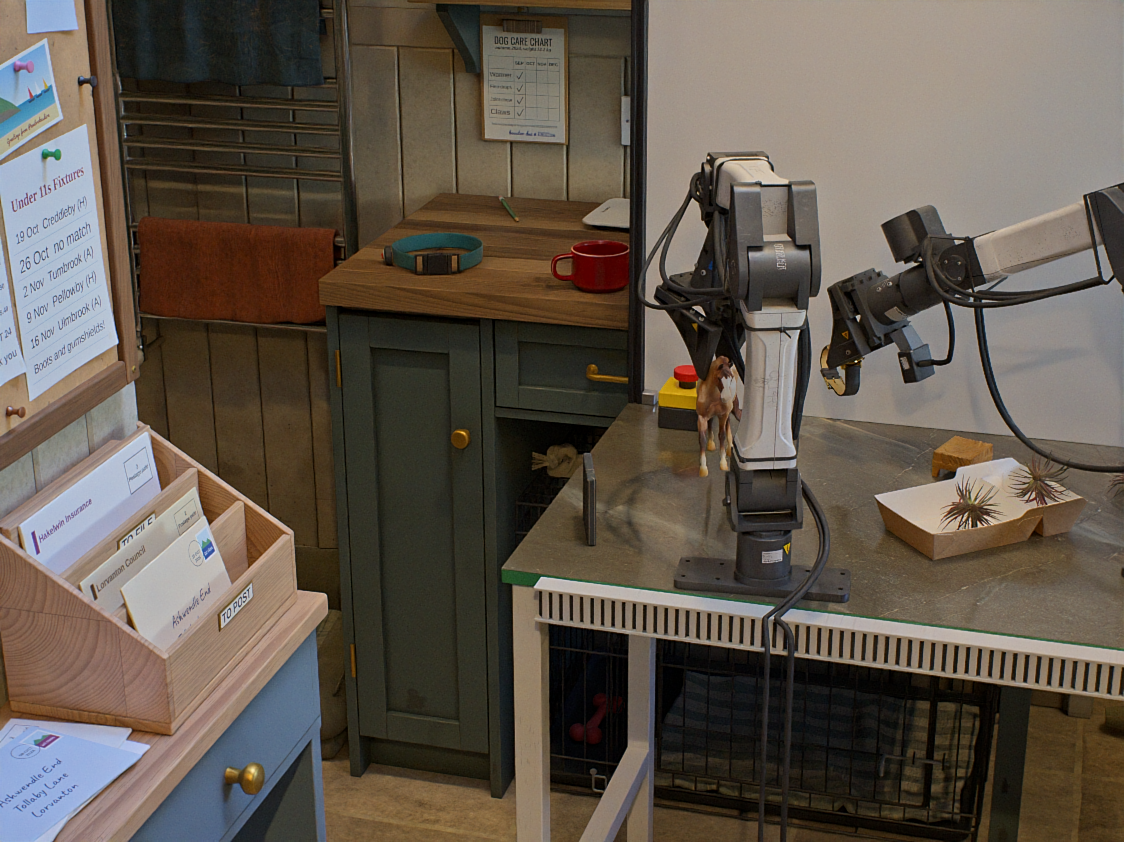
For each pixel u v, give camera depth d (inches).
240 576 71.03
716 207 87.39
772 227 79.62
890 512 88.36
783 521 83.11
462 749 122.67
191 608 65.75
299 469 144.51
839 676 135.99
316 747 74.42
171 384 145.04
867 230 99.46
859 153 98.15
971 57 94.76
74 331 65.92
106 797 58.98
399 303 111.64
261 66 129.01
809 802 118.76
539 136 129.37
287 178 131.91
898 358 93.88
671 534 89.29
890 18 95.27
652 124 100.91
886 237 92.39
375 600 120.48
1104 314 97.30
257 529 71.00
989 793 123.54
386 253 114.89
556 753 127.74
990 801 122.64
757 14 97.19
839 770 124.85
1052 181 95.72
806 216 78.06
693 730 129.98
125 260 68.44
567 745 128.72
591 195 130.10
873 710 131.45
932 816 119.11
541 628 87.00
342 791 124.23
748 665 137.67
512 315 109.87
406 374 114.61
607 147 128.56
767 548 82.31
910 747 127.51
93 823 57.60
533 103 128.64
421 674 122.02
